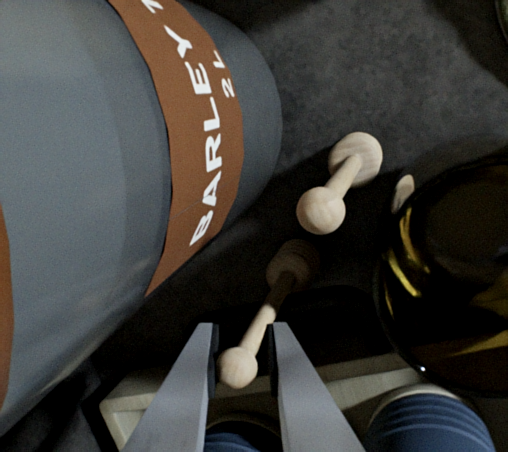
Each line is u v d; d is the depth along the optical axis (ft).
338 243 0.820
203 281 0.897
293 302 0.728
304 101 0.776
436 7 0.696
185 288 0.909
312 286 0.850
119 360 0.987
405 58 0.724
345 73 0.750
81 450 0.905
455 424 0.698
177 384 0.470
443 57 0.711
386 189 0.780
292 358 0.519
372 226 0.800
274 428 0.882
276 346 0.544
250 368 0.509
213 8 0.772
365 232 0.805
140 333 0.958
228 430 0.855
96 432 0.954
